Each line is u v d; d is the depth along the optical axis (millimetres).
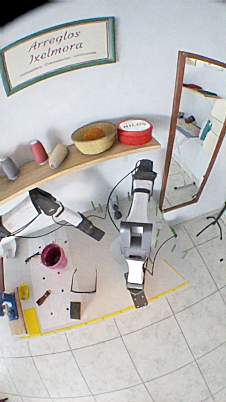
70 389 1017
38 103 357
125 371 1178
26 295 753
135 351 1282
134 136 529
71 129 531
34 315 705
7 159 419
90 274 836
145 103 546
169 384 1105
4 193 466
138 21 154
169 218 1627
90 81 374
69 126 514
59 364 1151
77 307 730
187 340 1328
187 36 234
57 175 504
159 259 883
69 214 712
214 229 1903
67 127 514
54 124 472
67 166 512
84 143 468
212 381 1084
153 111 596
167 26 185
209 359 1215
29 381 966
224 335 1327
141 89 475
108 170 825
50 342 1258
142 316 1448
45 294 755
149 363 1223
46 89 323
